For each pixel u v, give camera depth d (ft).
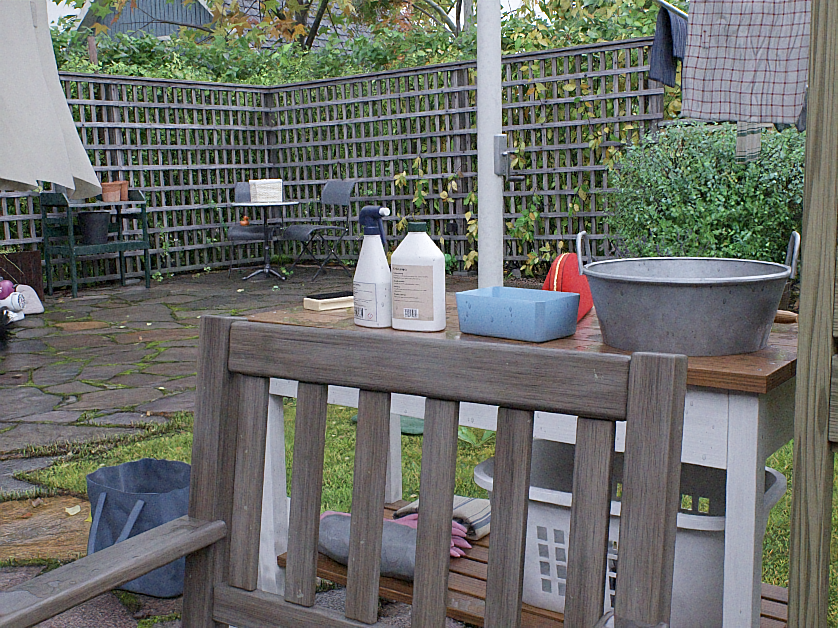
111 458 12.598
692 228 21.792
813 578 4.665
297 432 4.242
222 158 34.428
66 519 10.433
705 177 23.045
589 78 28.643
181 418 14.323
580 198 29.301
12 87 5.597
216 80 39.284
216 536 4.388
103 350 20.004
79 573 3.888
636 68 27.706
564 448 6.988
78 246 28.123
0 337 20.181
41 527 10.216
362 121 33.575
